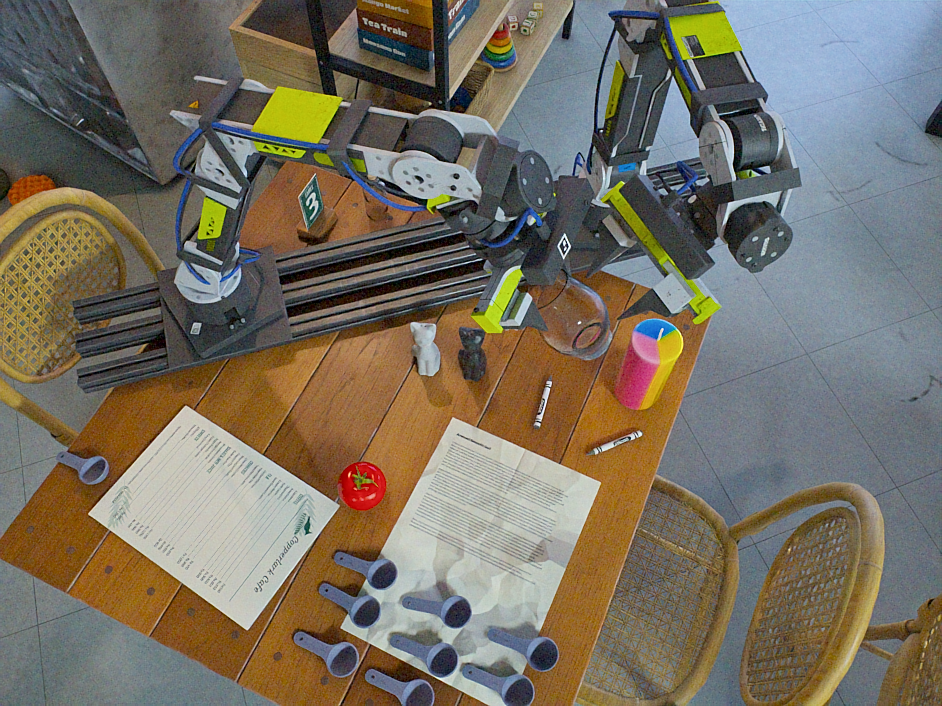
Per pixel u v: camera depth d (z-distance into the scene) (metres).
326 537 1.076
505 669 0.992
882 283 2.194
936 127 2.447
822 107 2.533
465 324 1.245
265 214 1.354
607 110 1.081
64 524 1.084
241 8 2.213
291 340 1.192
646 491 1.109
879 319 2.135
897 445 1.953
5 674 1.686
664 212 0.804
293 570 1.053
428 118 0.767
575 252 1.270
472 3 1.886
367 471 1.067
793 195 2.350
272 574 1.047
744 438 1.961
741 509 1.871
